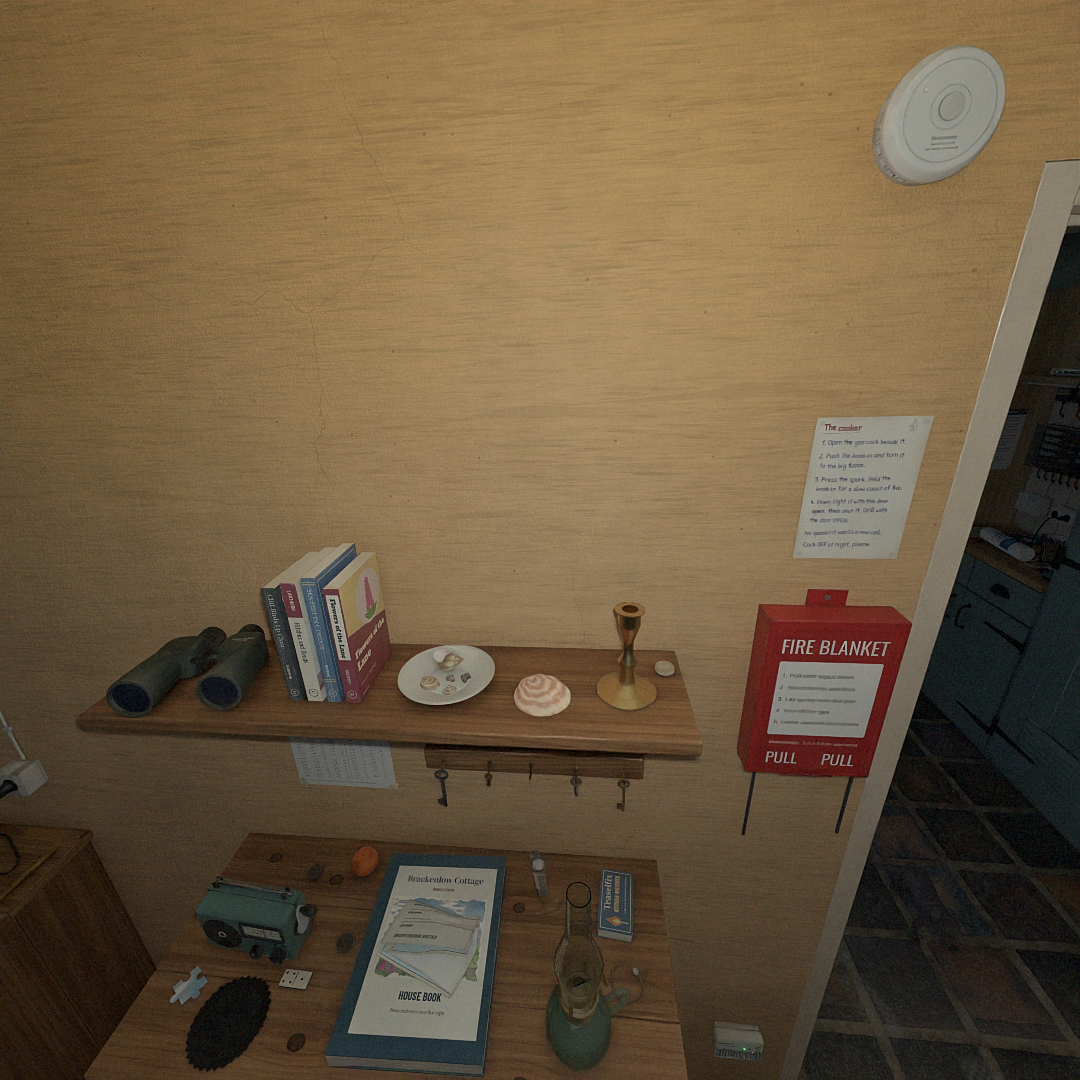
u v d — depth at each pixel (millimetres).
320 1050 753
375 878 996
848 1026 1407
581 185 601
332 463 765
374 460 756
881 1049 1359
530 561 795
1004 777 2168
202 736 1013
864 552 734
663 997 799
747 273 618
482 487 756
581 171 595
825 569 752
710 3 529
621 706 697
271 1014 796
